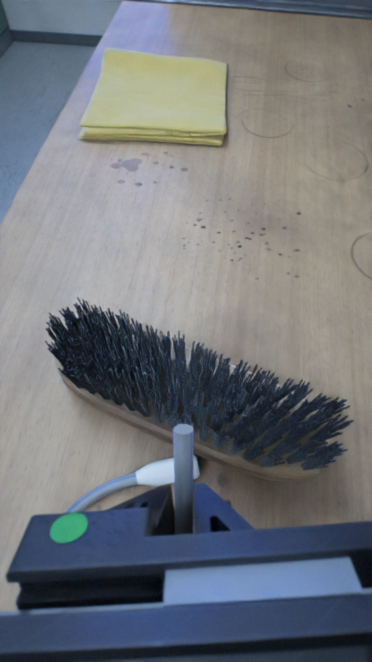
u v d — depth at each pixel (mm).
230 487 231
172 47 496
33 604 95
